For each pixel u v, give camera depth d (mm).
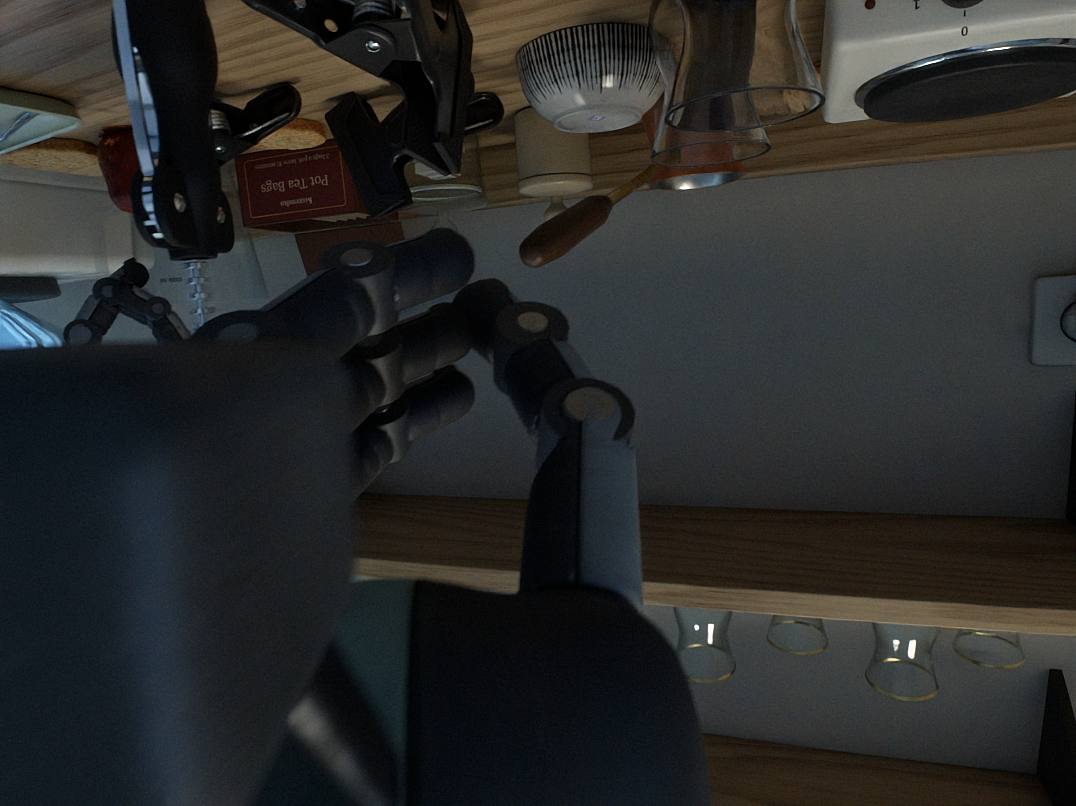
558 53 377
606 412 139
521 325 161
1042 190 533
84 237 704
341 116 462
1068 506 567
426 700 67
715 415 664
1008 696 621
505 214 696
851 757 676
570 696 76
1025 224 542
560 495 123
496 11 342
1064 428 562
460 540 637
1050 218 535
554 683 76
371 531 680
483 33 371
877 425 615
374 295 138
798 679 689
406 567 595
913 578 486
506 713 69
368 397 149
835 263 599
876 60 306
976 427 586
